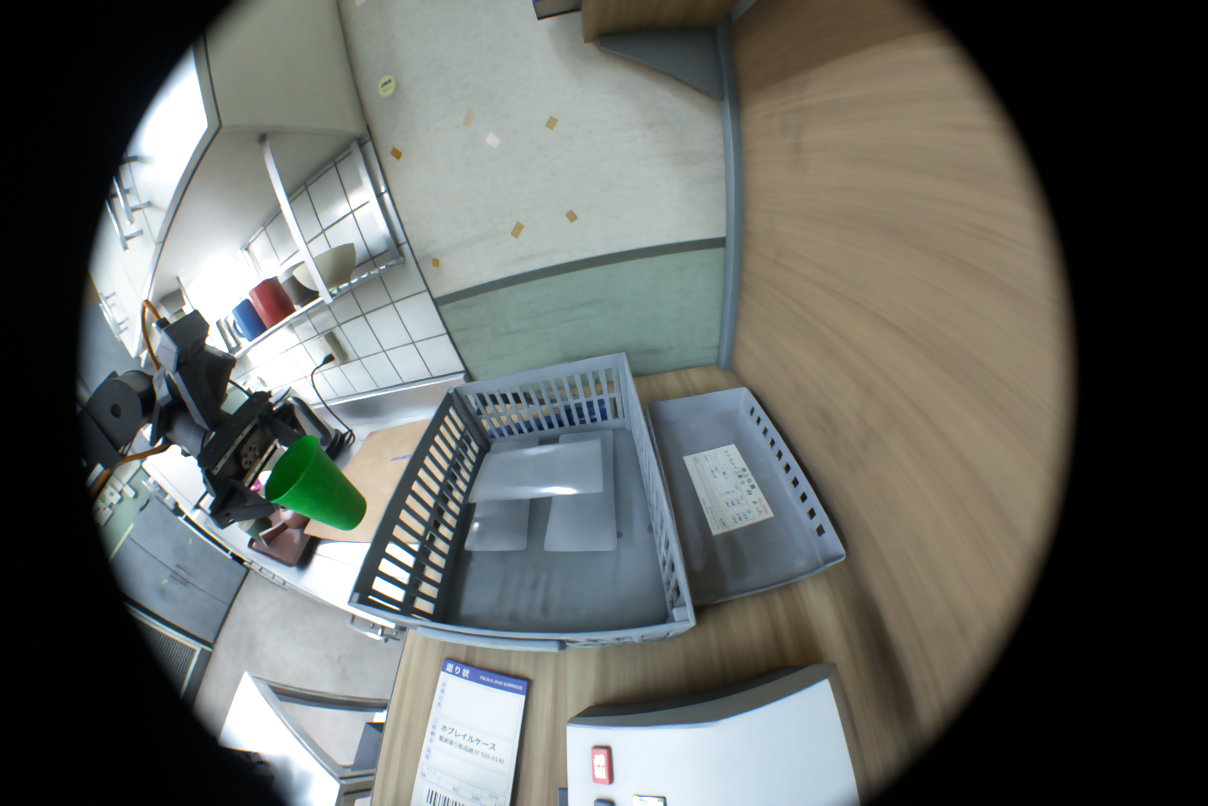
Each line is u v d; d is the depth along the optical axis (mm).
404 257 444
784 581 223
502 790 107
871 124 105
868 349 184
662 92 295
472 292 497
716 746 70
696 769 65
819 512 239
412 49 236
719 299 494
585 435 484
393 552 354
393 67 249
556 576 299
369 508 429
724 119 293
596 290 494
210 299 440
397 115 300
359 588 175
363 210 384
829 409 252
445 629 147
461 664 219
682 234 427
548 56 267
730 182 344
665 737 89
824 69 117
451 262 461
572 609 264
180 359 92
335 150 293
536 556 325
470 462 436
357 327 530
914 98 59
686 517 324
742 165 319
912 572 114
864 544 183
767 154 256
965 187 55
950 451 98
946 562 83
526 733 160
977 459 73
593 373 607
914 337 130
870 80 83
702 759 68
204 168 107
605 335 550
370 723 375
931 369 116
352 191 360
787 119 196
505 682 202
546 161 365
